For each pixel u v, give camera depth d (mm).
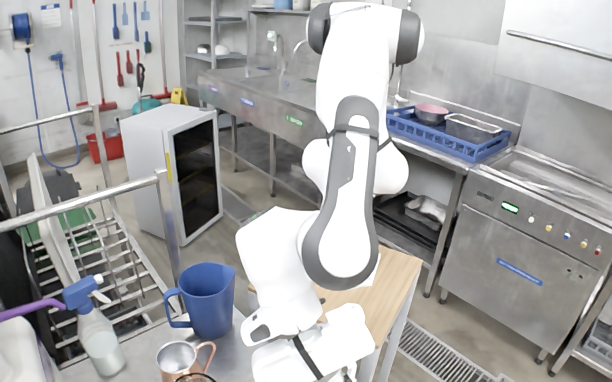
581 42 1169
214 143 2514
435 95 2487
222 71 3632
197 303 746
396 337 1267
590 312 1437
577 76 1226
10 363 435
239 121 4267
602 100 1180
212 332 804
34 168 972
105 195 697
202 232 2655
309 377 547
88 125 3710
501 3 1928
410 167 2849
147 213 2470
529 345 1867
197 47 3991
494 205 1673
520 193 1556
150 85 4039
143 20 3638
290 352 539
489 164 1830
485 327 1996
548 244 1609
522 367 1734
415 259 1121
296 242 550
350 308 577
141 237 2536
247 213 2929
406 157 2849
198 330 804
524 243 1616
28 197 1674
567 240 1438
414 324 2009
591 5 1089
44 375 475
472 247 1845
